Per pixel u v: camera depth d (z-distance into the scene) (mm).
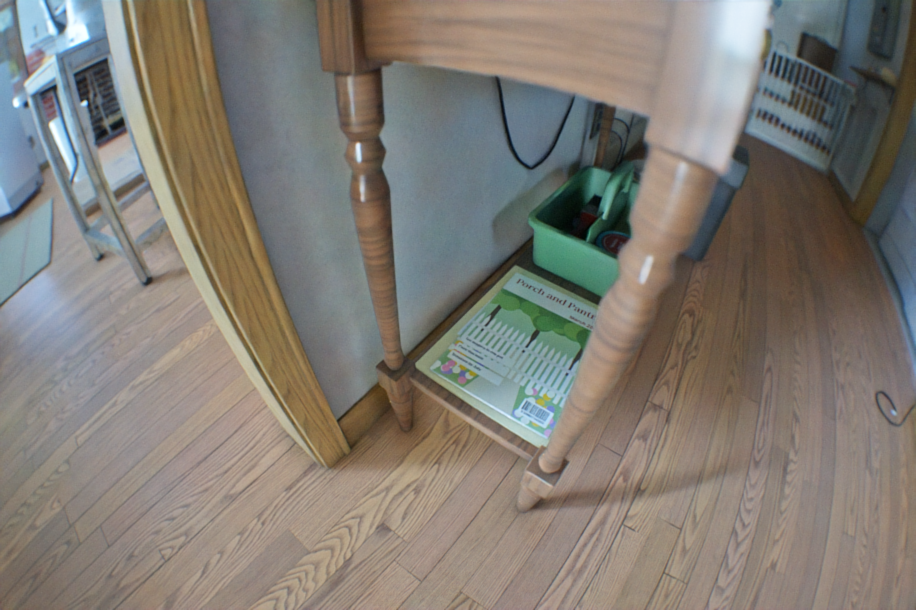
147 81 184
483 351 591
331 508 575
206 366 771
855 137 1528
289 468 621
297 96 309
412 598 473
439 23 206
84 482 508
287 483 600
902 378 683
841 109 1822
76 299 911
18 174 1428
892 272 1100
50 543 375
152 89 190
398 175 479
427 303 691
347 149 323
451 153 550
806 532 461
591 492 601
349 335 541
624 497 589
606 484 610
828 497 500
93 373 715
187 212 263
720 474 597
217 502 553
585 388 300
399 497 598
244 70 254
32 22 1180
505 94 592
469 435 688
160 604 385
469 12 190
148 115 205
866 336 835
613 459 645
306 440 556
